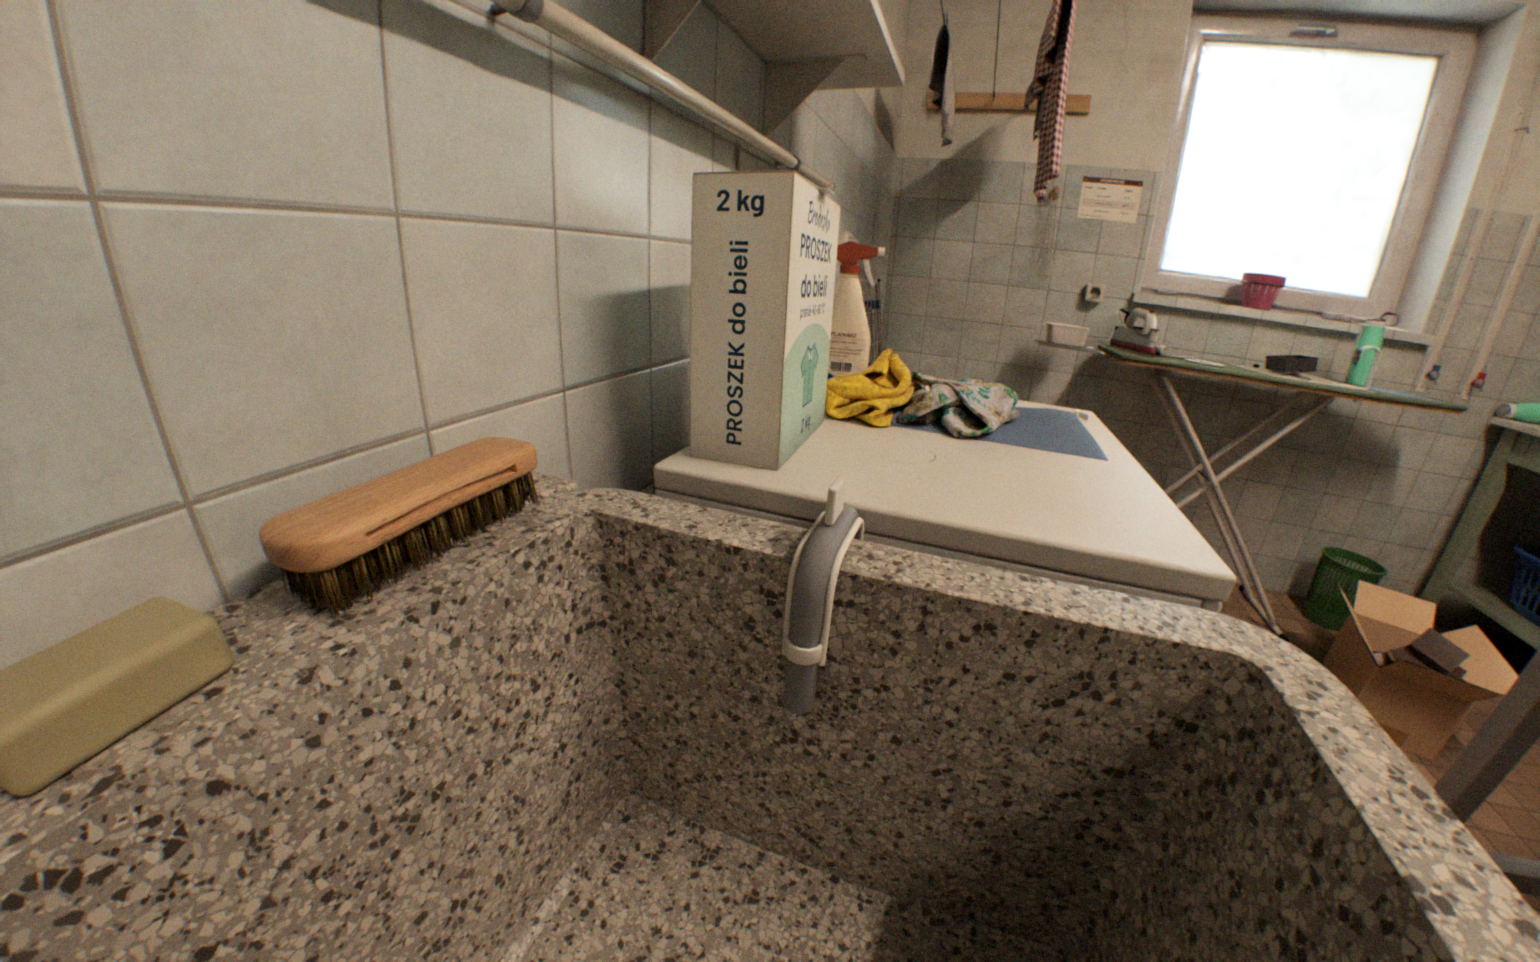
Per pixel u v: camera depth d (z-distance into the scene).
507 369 0.423
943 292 1.999
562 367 0.486
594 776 0.420
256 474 0.256
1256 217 1.671
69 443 0.179
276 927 0.189
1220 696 0.259
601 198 0.486
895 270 2.036
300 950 0.198
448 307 0.357
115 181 0.176
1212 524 1.895
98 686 0.149
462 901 0.290
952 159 1.821
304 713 0.203
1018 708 0.307
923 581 0.315
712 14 0.585
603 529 0.386
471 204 0.355
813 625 0.311
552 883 0.373
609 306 0.534
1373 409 1.559
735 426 0.505
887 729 0.344
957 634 0.309
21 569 0.168
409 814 0.255
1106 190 1.672
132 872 0.143
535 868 0.354
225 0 0.193
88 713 0.146
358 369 0.303
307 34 0.229
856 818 0.376
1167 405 1.708
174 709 0.175
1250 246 1.682
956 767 0.333
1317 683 0.228
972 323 1.999
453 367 0.372
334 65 0.246
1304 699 0.218
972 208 1.856
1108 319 1.812
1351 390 1.279
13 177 0.146
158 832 0.151
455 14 0.302
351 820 0.224
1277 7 1.381
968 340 2.026
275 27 0.215
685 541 0.361
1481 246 1.292
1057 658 0.290
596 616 0.405
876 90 1.419
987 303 1.953
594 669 0.411
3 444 0.158
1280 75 1.470
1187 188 1.699
